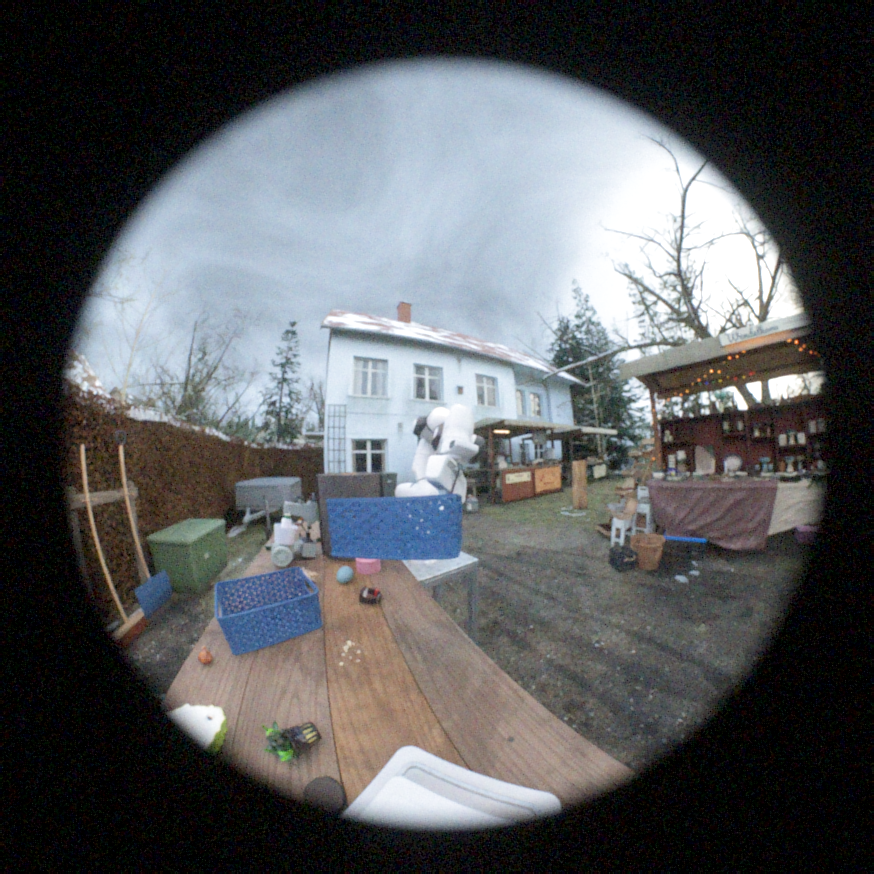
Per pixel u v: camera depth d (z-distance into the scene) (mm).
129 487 859
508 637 1184
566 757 131
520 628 1257
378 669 351
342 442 6263
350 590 679
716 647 502
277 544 773
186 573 1140
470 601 1009
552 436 7059
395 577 796
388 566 891
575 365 4510
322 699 249
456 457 607
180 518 1736
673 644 695
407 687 308
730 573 983
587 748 134
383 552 381
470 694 289
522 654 1012
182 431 2042
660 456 2266
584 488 4295
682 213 1460
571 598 1495
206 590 1264
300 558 892
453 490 585
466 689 302
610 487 6423
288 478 4105
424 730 213
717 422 1730
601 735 391
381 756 158
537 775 115
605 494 5441
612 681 648
